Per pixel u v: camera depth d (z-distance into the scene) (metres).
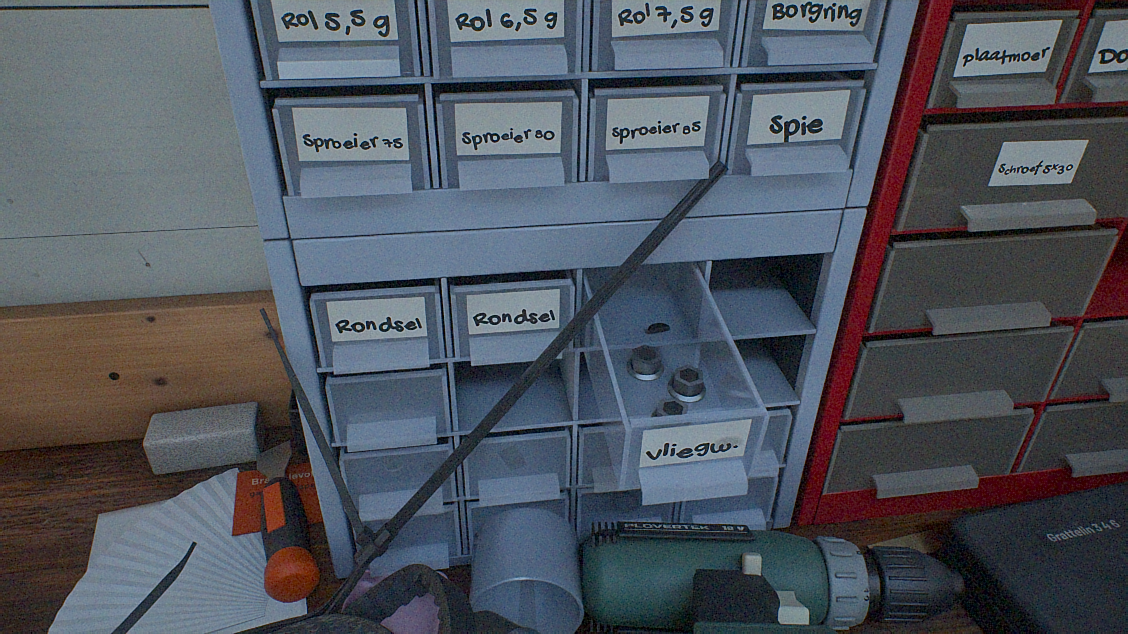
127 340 0.560
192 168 0.521
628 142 0.372
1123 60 0.389
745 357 0.517
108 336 0.556
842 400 0.485
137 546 0.516
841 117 0.382
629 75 0.354
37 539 0.526
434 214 0.375
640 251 0.383
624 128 0.368
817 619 0.448
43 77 0.478
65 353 0.558
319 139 0.348
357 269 0.385
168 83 0.490
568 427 0.484
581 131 0.365
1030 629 0.439
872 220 0.419
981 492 0.555
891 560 0.460
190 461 0.575
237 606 0.482
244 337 0.573
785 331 0.449
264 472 0.565
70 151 0.503
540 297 0.409
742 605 0.393
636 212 0.392
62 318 0.543
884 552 0.467
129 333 0.557
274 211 0.362
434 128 0.354
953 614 0.489
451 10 0.324
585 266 0.404
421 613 0.480
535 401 0.475
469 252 0.389
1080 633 0.428
